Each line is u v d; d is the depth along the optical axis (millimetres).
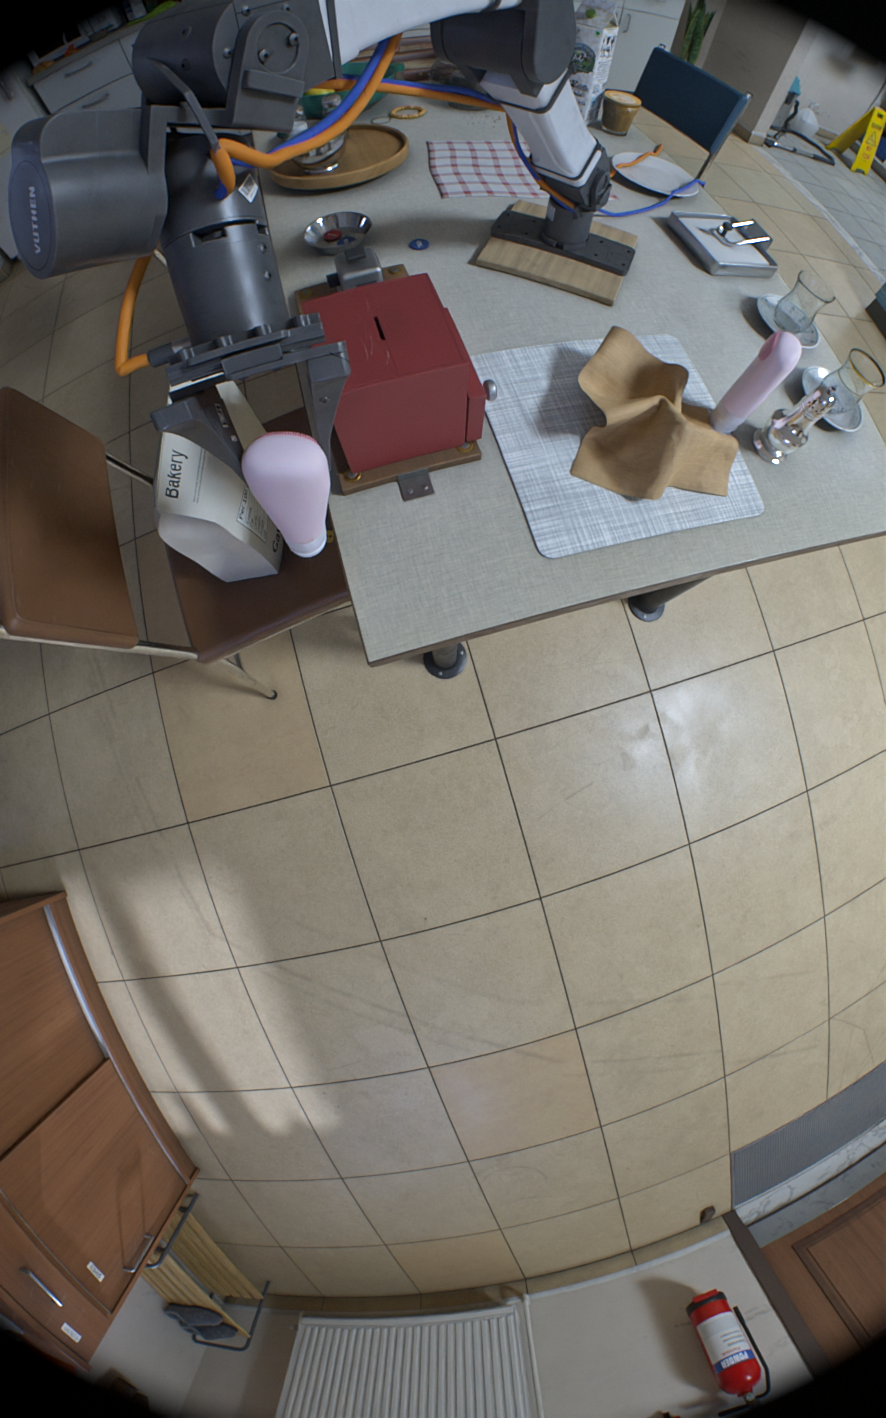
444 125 478
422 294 305
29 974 878
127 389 1224
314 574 684
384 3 72
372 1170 1055
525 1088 1080
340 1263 1013
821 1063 1069
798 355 291
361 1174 1053
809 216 1323
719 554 420
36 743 1144
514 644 1161
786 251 1289
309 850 1128
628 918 1115
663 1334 613
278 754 1144
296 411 704
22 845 1122
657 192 464
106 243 105
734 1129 1056
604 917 1115
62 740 1145
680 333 440
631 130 483
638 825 1131
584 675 1156
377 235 451
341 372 183
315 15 64
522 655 1159
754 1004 1091
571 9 98
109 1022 1065
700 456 390
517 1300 911
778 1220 954
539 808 1135
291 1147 1060
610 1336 669
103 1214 629
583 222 384
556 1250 1020
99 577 487
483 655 1159
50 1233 460
